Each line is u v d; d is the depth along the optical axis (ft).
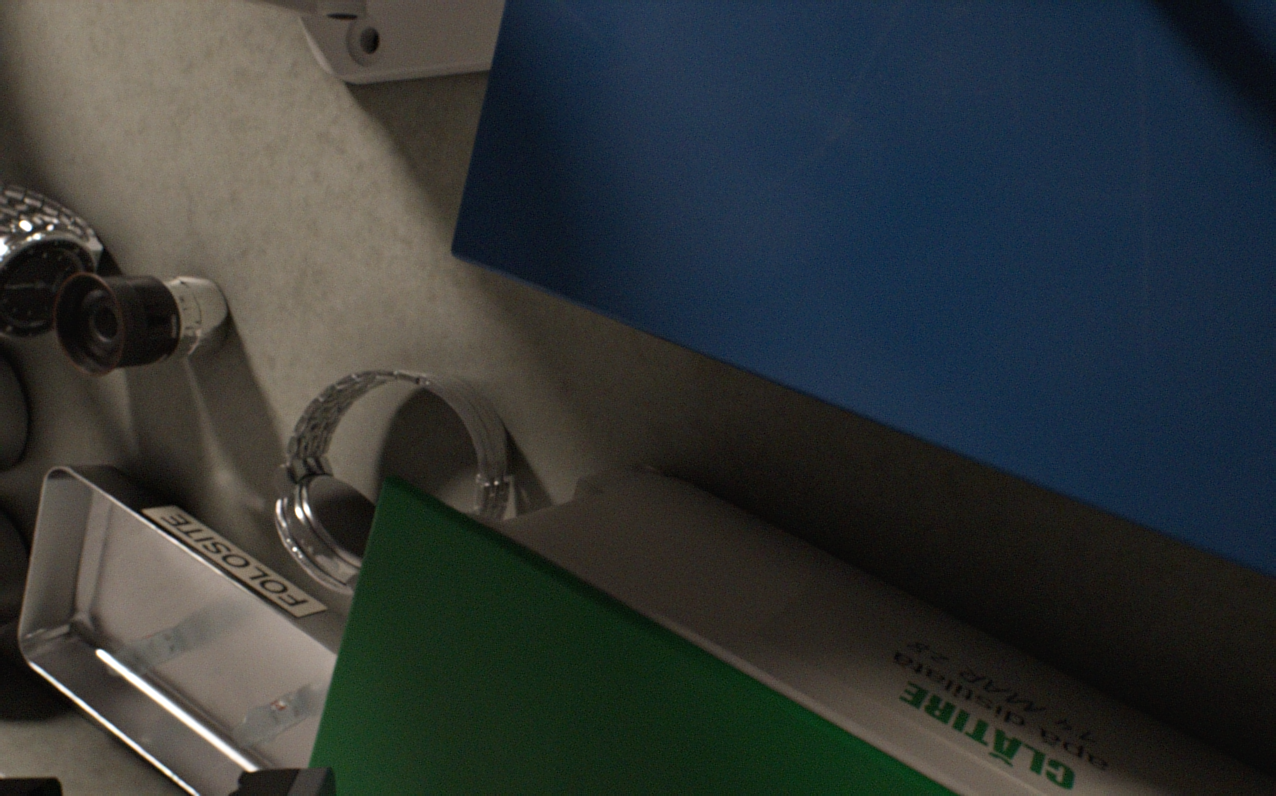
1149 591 0.971
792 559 1.030
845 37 0.629
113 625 1.623
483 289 1.239
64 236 1.374
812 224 0.655
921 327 0.635
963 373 0.628
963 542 1.039
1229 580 0.941
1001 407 0.622
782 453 1.107
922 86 0.614
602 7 0.694
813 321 0.664
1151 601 0.971
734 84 0.663
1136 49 0.564
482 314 1.245
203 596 1.524
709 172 0.679
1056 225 0.594
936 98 0.612
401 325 1.300
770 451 1.113
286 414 1.406
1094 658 1.001
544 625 0.790
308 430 1.265
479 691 0.827
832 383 0.664
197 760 1.513
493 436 1.216
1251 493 0.572
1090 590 0.993
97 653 1.630
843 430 1.074
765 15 0.648
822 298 0.659
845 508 1.086
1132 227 0.577
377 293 1.308
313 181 1.326
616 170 0.707
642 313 0.715
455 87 1.214
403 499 0.831
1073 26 0.575
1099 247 0.586
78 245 1.399
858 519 1.082
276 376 1.403
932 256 0.626
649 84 0.688
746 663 0.752
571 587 0.775
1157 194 0.570
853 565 1.092
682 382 1.145
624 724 0.772
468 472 1.289
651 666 0.754
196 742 1.539
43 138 1.532
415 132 1.247
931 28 0.607
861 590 1.016
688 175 0.685
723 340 0.692
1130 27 0.563
